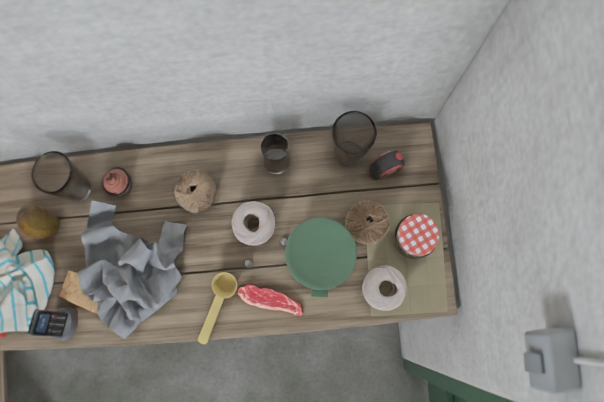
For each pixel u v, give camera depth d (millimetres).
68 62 788
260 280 1122
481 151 923
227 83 935
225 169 1172
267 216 1087
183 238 1129
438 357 1349
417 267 1128
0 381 1459
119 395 1854
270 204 1157
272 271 1126
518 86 739
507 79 775
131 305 1052
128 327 1058
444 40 845
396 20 774
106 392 1856
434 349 1387
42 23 672
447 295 1116
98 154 1179
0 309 1079
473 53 898
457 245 1118
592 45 532
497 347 913
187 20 720
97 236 1083
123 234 1107
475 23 796
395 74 962
